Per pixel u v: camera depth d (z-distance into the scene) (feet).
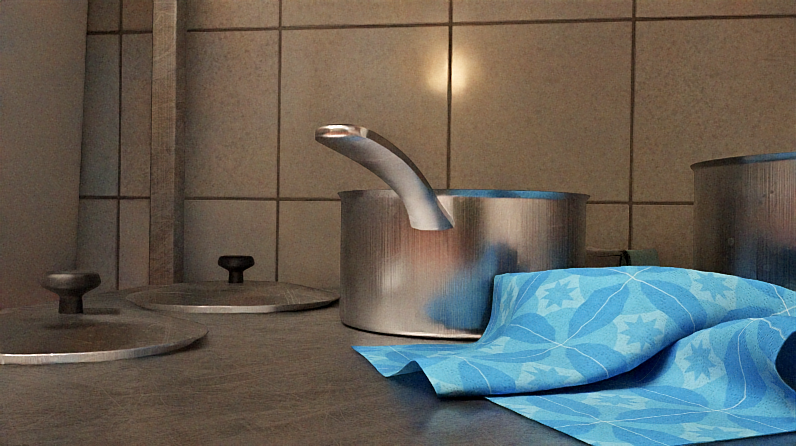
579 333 1.138
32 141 2.398
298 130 2.842
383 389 1.072
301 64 2.839
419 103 2.772
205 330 1.473
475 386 1.003
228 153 2.884
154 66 2.755
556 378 1.033
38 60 2.412
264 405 0.967
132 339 1.295
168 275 2.750
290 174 2.848
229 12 2.881
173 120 2.746
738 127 2.604
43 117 2.449
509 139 2.722
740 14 2.603
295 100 2.843
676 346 1.107
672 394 1.041
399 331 1.566
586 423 0.887
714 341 1.021
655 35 2.644
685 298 1.137
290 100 2.846
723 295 1.164
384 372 1.175
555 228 1.585
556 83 2.697
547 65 2.701
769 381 0.924
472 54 2.741
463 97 2.747
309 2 2.832
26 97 2.360
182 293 2.019
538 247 1.559
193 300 1.951
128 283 2.947
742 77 2.601
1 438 0.804
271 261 2.859
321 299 2.090
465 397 1.029
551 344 1.138
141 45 2.936
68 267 2.620
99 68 2.962
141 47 2.936
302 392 1.045
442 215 1.475
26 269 2.393
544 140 2.704
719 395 1.005
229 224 2.883
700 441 0.819
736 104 2.604
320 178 2.830
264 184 2.863
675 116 2.635
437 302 1.533
